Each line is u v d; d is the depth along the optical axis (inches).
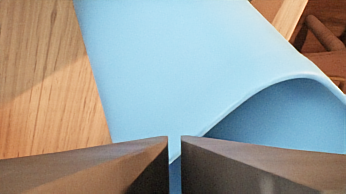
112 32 7.07
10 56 9.16
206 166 2.95
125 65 6.66
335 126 7.17
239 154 2.59
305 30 58.07
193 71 5.95
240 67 5.61
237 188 2.32
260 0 10.30
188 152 3.50
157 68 6.29
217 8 6.40
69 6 8.95
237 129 8.11
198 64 5.96
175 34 6.36
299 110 7.62
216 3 6.48
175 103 5.91
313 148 7.40
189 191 3.55
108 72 6.86
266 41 5.94
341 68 49.63
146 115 6.10
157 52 6.40
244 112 8.13
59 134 10.82
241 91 5.44
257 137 7.90
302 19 56.75
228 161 2.45
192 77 5.92
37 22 8.92
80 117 10.73
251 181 2.10
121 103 6.47
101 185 2.28
